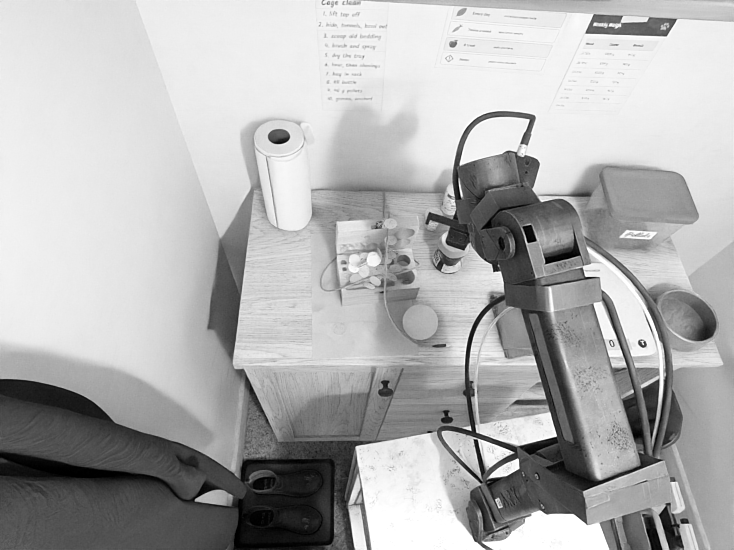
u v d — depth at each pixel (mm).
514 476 574
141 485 490
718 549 1464
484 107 966
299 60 863
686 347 972
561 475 445
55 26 547
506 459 553
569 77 908
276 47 839
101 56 655
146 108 811
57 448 388
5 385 463
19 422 356
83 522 394
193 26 802
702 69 903
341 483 1605
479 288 1034
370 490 814
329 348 940
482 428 880
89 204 627
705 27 830
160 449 507
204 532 675
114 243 699
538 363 457
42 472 410
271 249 1045
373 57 860
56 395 547
